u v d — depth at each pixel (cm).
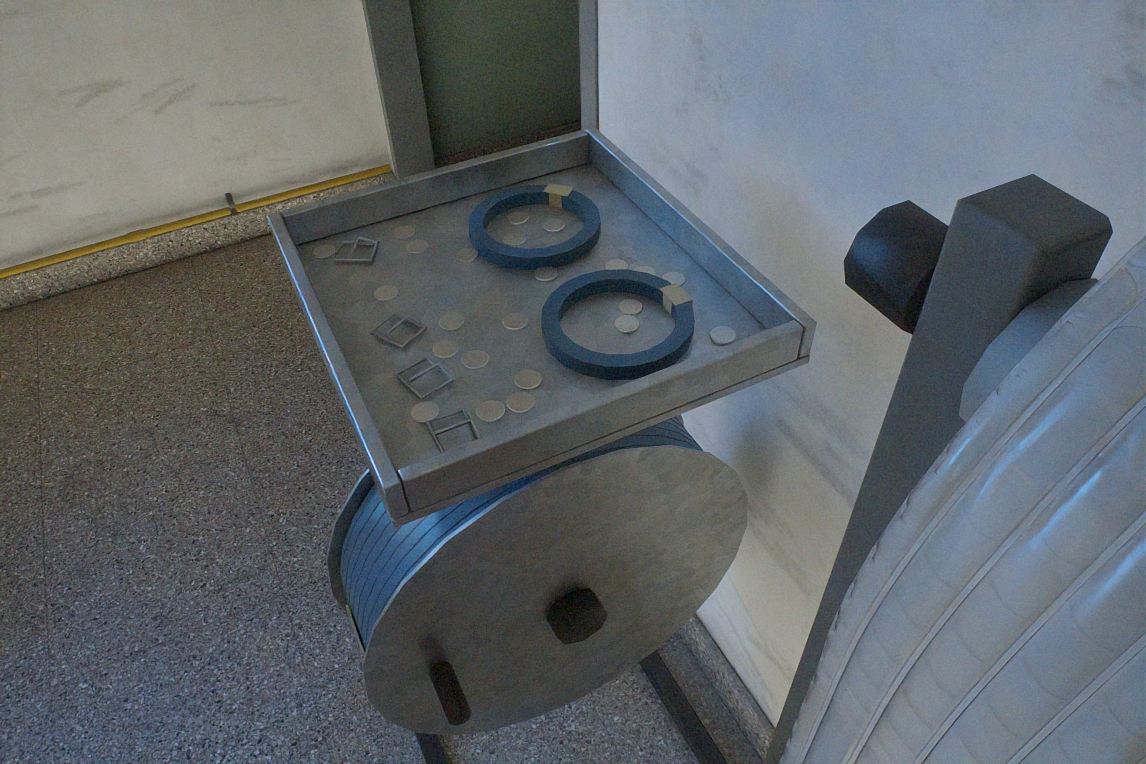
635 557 86.8
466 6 216.6
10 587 148.7
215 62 197.1
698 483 83.2
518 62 233.5
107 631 141.9
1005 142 51.7
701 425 106.6
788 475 90.7
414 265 69.5
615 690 132.1
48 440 175.4
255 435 174.8
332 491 163.3
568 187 75.2
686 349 60.5
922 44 54.9
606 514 79.0
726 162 81.1
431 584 73.1
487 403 57.0
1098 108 45.4
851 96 62.6
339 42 207.6
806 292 76.4
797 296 78.0
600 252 70.0
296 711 130.8
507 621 83.1
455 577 74.1
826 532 87.4
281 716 130.3
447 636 79.7
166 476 167.2
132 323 203.5
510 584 79.0
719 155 81.8
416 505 50.4
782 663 108.4
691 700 130.5
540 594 82.7
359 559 80.0
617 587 89.1
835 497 83.6
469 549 72.4
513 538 74.4
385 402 57.8
